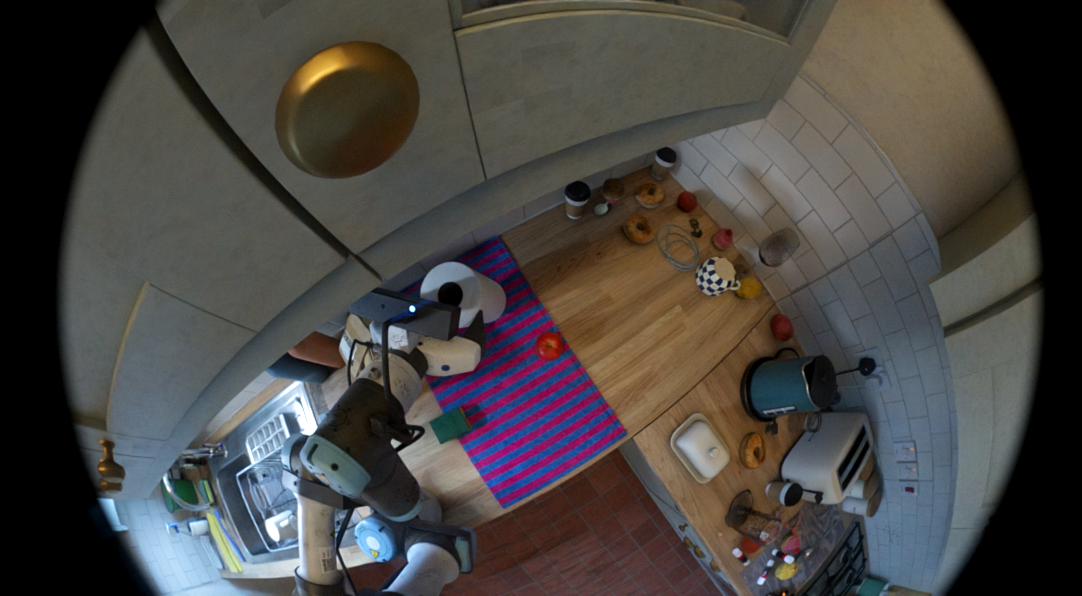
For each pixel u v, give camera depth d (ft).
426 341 0.982
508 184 0.445
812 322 1.893
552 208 2.517
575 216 2.410
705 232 2.490
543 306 2.181
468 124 0.287
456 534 1.125
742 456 1.725
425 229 0.419
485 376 1.988
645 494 4.152
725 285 2.065
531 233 2.419
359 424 0.584
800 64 0.444
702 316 2.193
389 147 0.165
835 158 1.088
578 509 4.069
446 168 0.328
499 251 2.337
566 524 3.958
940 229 0.482
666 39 0.282
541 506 4.077
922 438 0.684
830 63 0.705
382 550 0.967
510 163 0.388
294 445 0.678
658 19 0.243
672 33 0.273
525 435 1.851
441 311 0.800
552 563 3.648
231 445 1.504
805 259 1.741
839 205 1.234
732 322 2.178
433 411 1.895
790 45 0.355
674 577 3.419
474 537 1.238
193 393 0.224
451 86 0.230
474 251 2.333
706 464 1.612
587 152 0.478
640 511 4.027
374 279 0.435
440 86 0.223
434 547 0.976
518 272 2.274
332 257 0.319
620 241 2.413
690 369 2.040
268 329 0.328
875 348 1.239
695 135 0.616
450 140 0.293
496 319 2.137
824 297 1.679
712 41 0.306
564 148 0.422
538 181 0.481
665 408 1.937
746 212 2.126
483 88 0.254
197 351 0.202
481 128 0.304
